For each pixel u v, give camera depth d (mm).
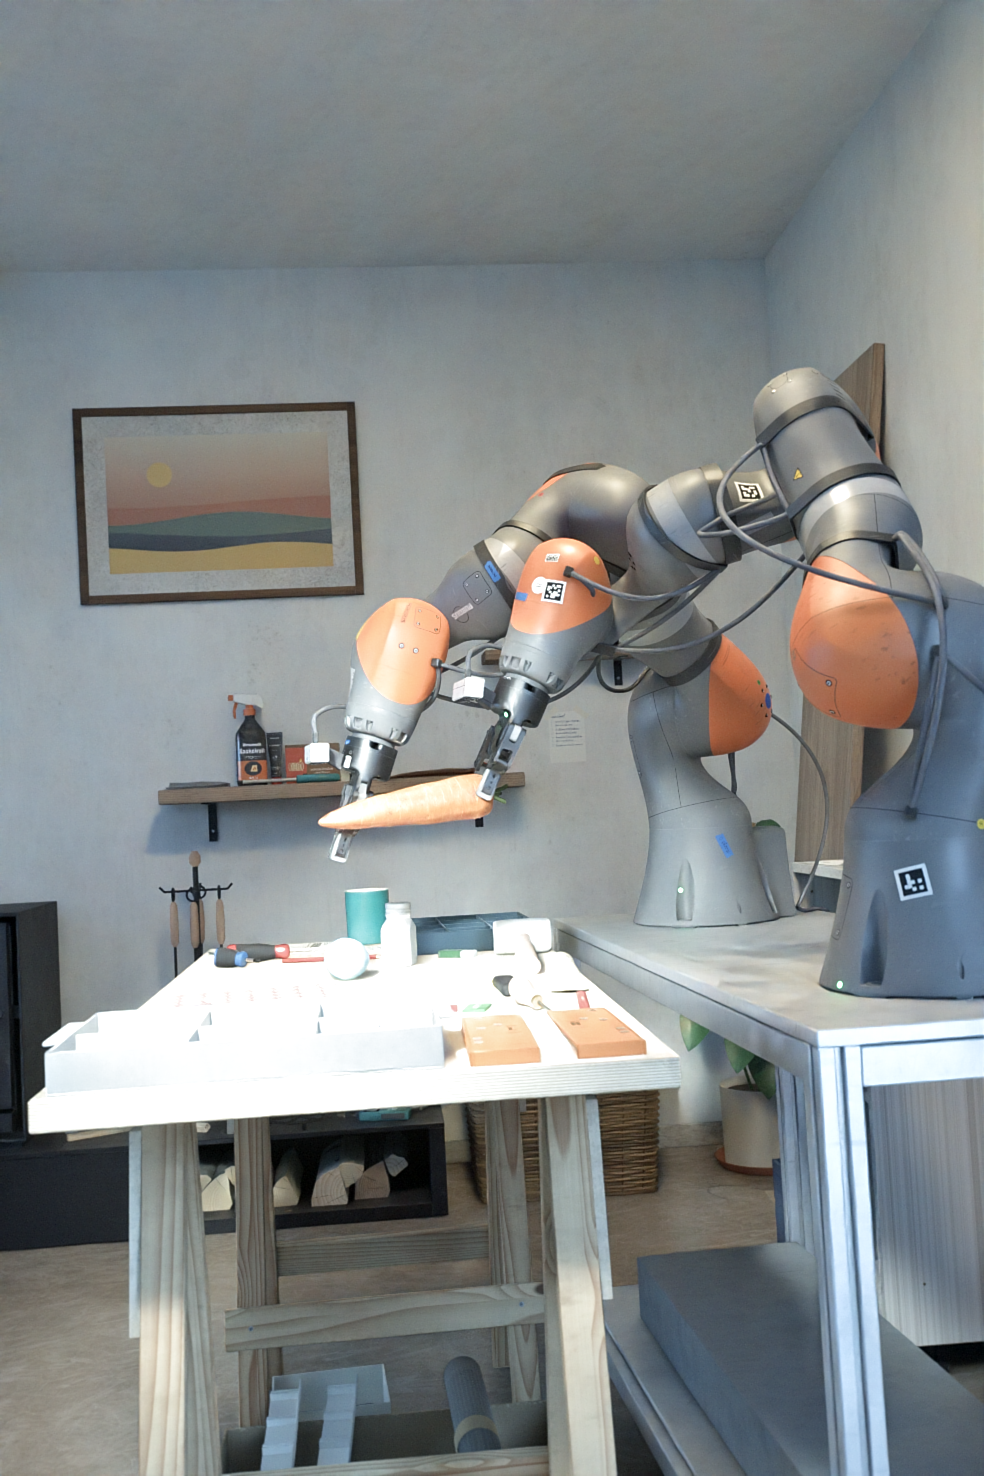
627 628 1989
